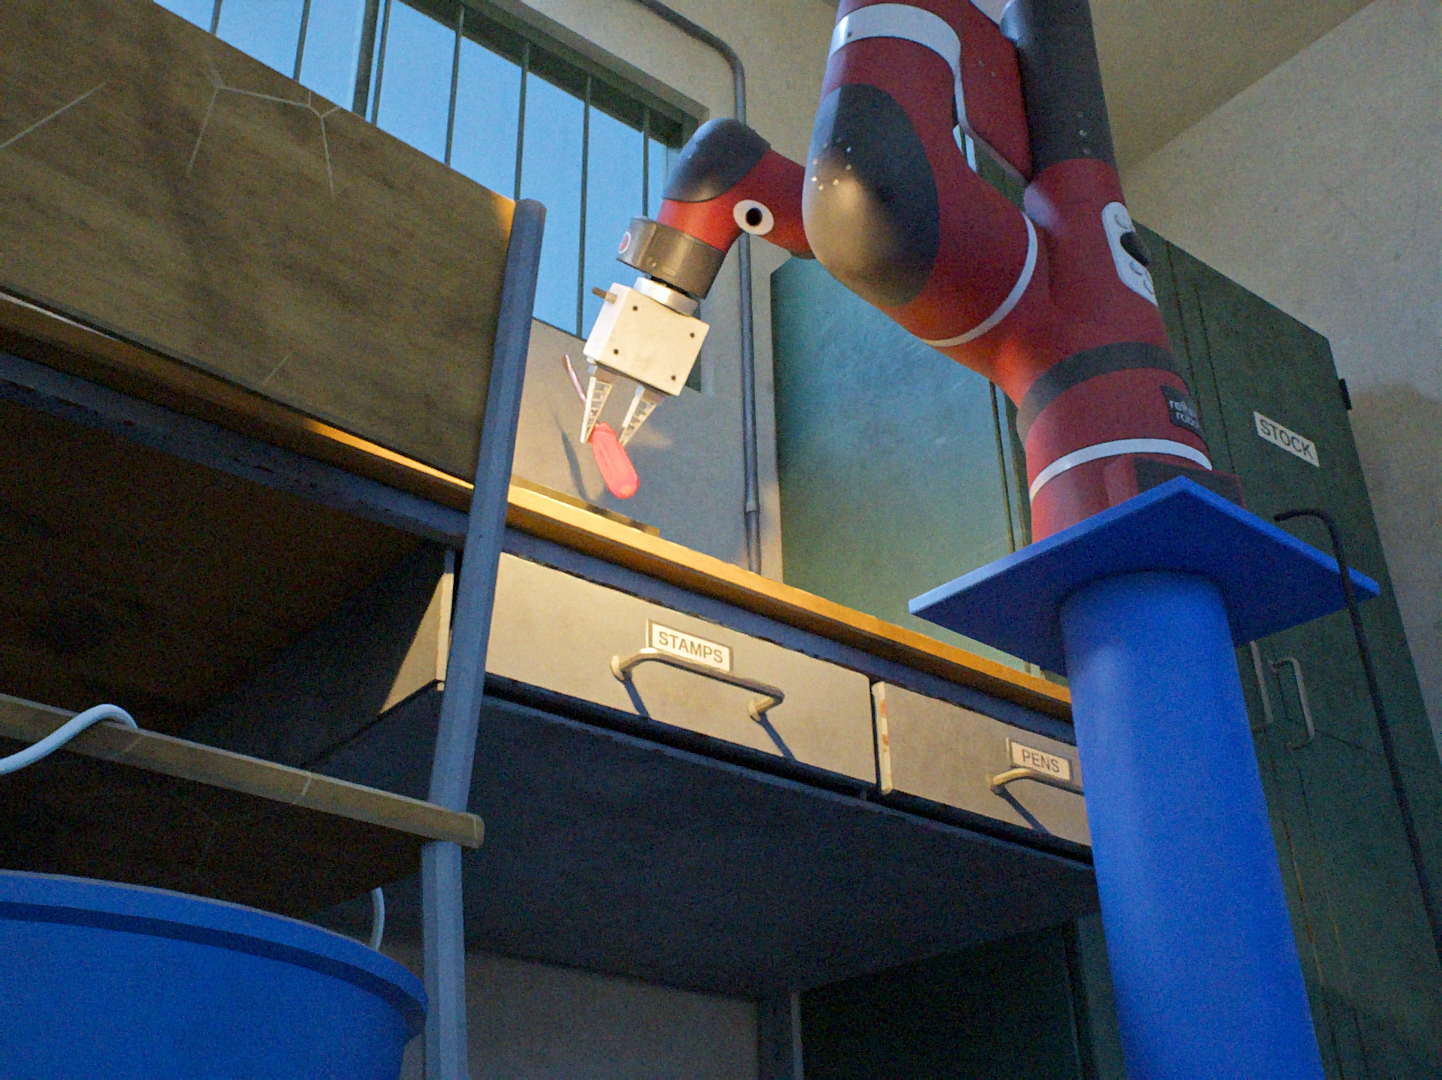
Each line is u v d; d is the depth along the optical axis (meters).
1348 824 2.070
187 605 1.228
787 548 2.266
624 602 1.145
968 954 1.755
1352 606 1.002
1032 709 1.409
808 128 2.784
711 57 2.683
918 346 2.156
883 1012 1.836
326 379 0.848
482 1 2.410
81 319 0.767
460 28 2.363
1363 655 0.985
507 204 0.973
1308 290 2.912
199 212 0.823
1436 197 2.755
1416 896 2.101
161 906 0.404
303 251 0.861
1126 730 1.046
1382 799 2.152
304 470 1.021
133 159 0.806
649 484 2.169
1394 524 2.626
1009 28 1.413
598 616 1.123
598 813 1.264
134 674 1.349
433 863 0.793
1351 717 2.193
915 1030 1.787
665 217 1.561
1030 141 1.342
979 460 1.984
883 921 1.553
